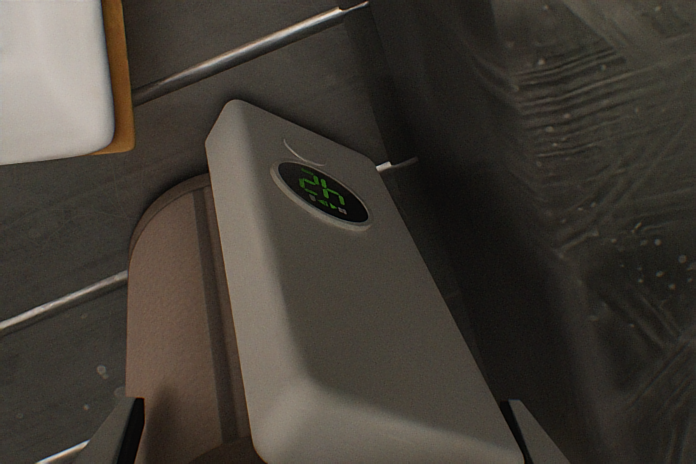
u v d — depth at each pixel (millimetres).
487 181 274
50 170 319
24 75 276
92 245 333
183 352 245
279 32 314
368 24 318
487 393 221
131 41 306
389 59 323
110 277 339
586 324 260
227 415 219
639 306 258
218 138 303
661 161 241
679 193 245
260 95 322
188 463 211
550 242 251
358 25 318
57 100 271
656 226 248
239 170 271
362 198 292
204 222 297
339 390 189
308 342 199
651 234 249
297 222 250
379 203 296
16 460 362
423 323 236
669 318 261
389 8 300
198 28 309
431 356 223
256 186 258
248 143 283
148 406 240
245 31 312
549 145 235
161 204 320
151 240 306
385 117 333
